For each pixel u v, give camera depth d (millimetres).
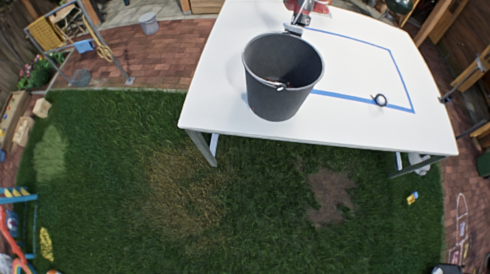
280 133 771
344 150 1618
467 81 1979
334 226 1361
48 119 1612
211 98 832
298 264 1223
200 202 1423
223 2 2315
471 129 878
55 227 1110
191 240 1280
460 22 1899
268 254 1263
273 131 773
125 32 2395
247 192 1418
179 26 2398
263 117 777
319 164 1597
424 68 1071
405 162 1562
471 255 946
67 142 1490
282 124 789
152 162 1542
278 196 1470
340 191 1493
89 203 1277
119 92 1766
